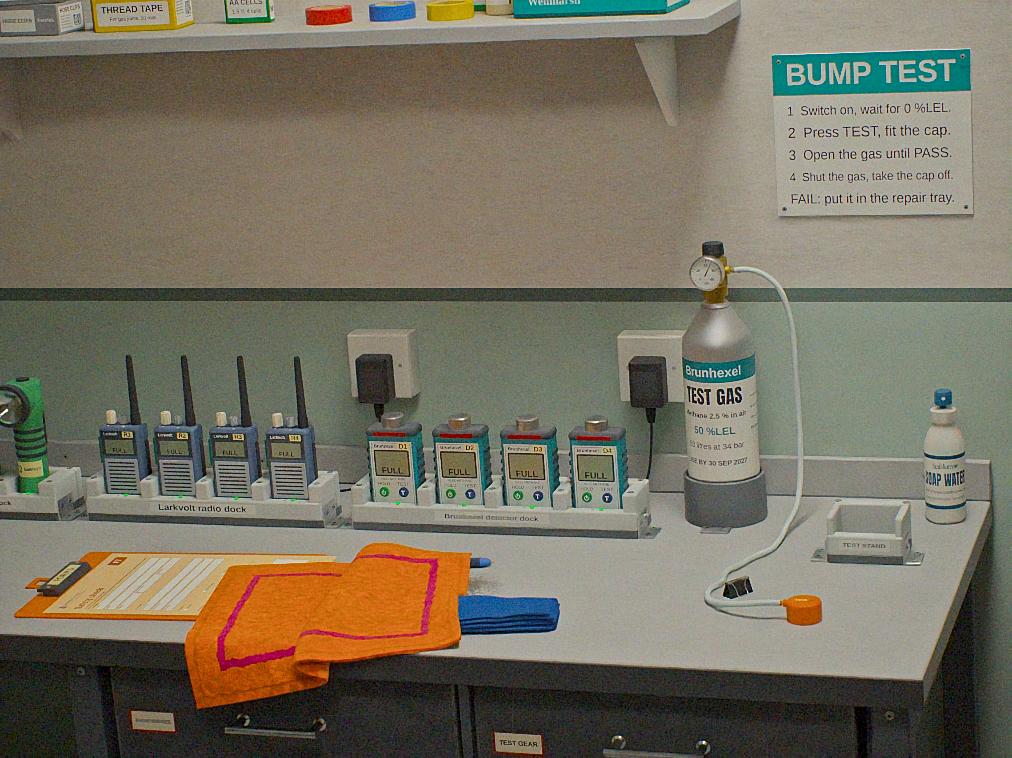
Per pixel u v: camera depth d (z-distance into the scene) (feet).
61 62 10.629
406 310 10.440
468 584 9.281
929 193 9.600
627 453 10.265
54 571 9.801
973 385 9.764
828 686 8.167
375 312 10.488
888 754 8.279
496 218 10.200
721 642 8.506
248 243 10.586
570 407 10.327
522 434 9.759
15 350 11.092
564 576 9.298
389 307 10.461
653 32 9.138
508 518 9.810
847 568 9.157
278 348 10.678
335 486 10.213
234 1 10.025
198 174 10.571
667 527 9.784
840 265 9.800
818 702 8.193
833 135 9.655
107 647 9.010
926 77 9.482
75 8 10.211
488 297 10.307
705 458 9.681
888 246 9.718
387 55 10.155
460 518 9.877
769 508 9.929
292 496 10.156
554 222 10.126
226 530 10.164
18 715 11.630
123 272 10.813
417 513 9.932
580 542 9.679
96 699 9.214
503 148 10.107
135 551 9.977
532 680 8.504
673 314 10.073
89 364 10.993
